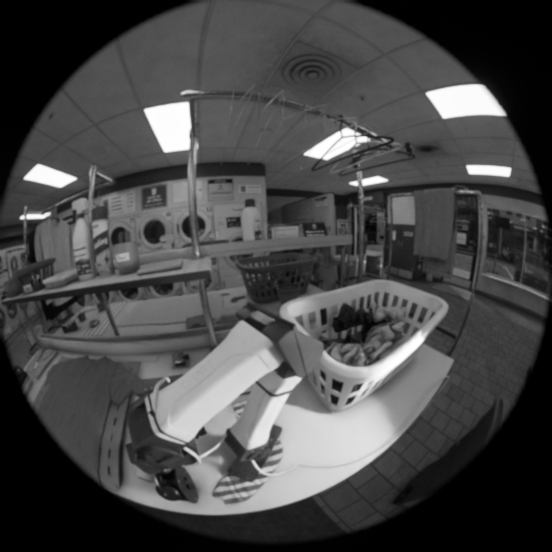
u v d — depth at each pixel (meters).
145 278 0.357
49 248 0.435
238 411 0.399
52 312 0.439
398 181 3.642
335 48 0.397
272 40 0.383
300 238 0.864
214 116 1.365
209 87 0.860
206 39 0.280
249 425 0.208
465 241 2.474
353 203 5.982
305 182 4.812
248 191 3.183
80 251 0.324
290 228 0.960
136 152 1.594
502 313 1.019
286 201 5.892
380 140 0.519
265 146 2.357
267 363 0.178
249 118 1.512
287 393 0.225
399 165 2.540
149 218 2.572
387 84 0.632
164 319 0.961
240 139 2.037
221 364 0.161
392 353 0.270
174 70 0.506
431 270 0.804
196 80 0.719
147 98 0.703
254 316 0.220
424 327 0.318
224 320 0.895
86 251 0.341
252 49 0.472
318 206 3.921
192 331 0.756
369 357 0.437
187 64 0.491
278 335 0.170
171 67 0.458
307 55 0.529
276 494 0.127
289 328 0.178
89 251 0.354
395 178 3.445
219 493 0.114
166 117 1.117
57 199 1.330
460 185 2.148
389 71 0.454
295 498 0.110
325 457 0.226
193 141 0.487
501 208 1.092
